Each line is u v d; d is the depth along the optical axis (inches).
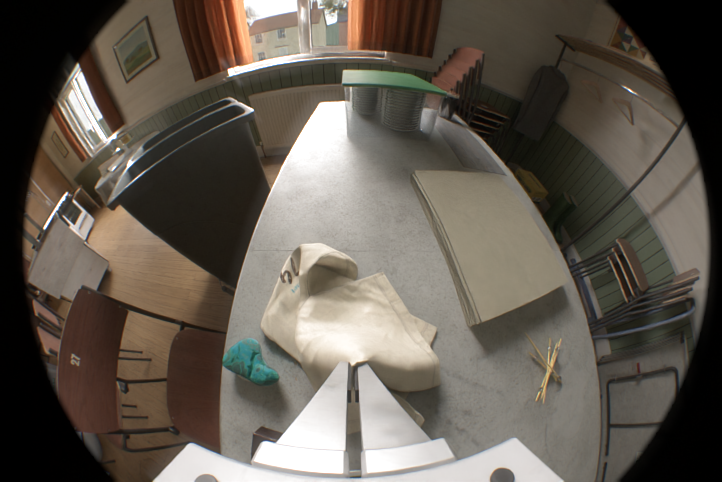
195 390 13.23
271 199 14.45
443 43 34.25
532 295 9.37
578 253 43.06
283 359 8.28
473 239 11.56
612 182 26.21
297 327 7.78
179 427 9.58
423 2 22.32
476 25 26.45
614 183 25.51
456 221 12.37
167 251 41.65
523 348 8.68
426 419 6.87
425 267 11.72
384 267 11.60
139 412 14.46
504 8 18.15
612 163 24.65
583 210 39.98
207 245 21.41
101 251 36.77
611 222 28.65
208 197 17.30
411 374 5.78
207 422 11.37
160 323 29.82
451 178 15.23
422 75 44.66
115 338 7.78
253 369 6.81
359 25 30.33
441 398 7.48
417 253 12.27
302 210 13.86
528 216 13.58
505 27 23.79
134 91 23.41
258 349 7.46
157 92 30.10
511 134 58.81
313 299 9.12
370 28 31.35
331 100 50.05
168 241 16.09
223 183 17.83
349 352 4.73
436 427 6.58
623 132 16.89
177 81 31.04
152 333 27.73
